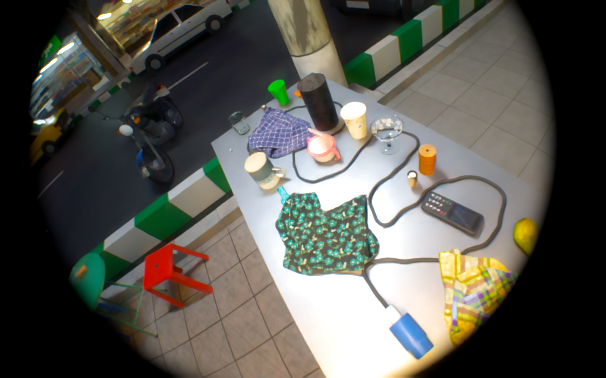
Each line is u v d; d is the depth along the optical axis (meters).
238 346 1.375
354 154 0.756
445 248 0.480
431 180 0.598
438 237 0.501
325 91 0.765
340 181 0.708
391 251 0.524
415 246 0.509
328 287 0.523
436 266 0.464
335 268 0.529
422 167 0.600
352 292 0.496
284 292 0.551
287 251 0.620
